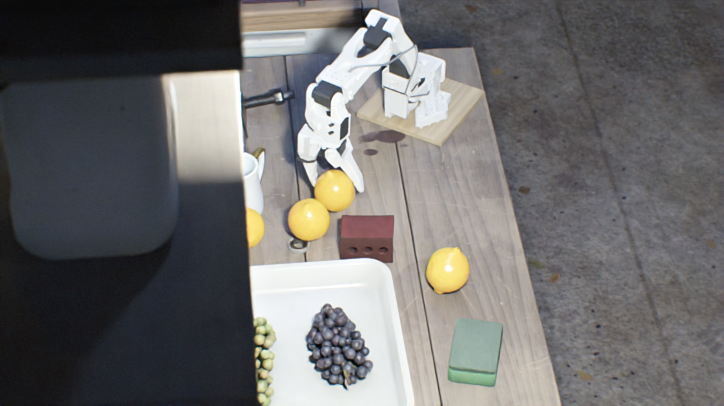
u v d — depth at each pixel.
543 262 3.683
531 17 4.381
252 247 2.526
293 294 2.445
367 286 2.456
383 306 2.414
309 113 2.495
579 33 4.329
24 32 1.007
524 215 3.799
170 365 1.216
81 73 1.002
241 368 1.215
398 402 2.283
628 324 3.543
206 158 1.391
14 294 1.270
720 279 3.648
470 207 2.598
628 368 3.448
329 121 2.476
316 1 2.939
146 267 1.293
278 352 2.358
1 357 1.221
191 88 1.462
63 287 1.276
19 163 1.237
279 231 2.553
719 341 3.508
